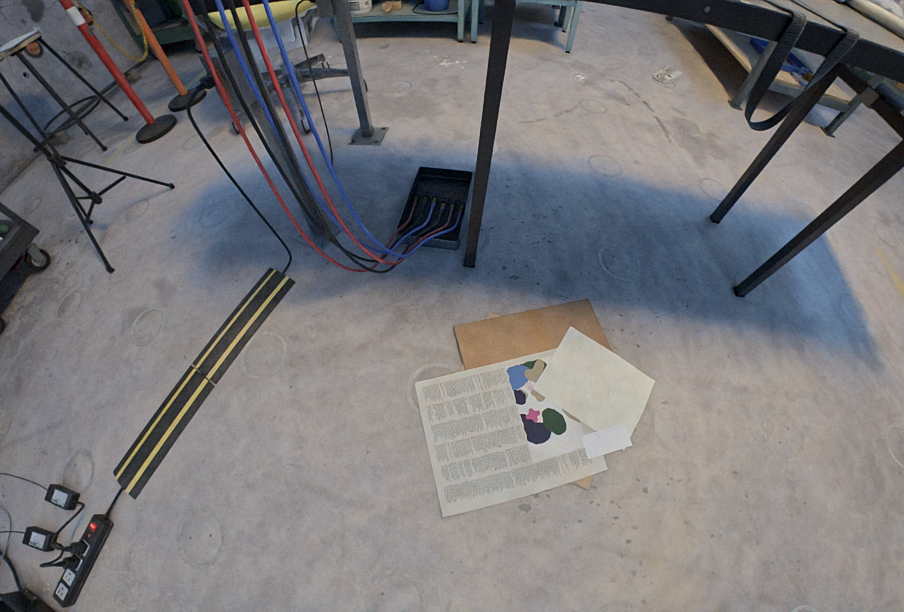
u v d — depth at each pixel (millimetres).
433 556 640
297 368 850
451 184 1148
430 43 1820
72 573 556
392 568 629
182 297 969
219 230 1102
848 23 291
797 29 279
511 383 809
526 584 605
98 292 998
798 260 981
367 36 1937
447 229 1048
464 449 744
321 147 536
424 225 1029
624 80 1581
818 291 916
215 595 588
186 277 1007
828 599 516
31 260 1008
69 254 1104
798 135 1394
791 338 839
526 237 1032
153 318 935
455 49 1761
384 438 764
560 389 794
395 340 881
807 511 615
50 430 757
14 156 1446
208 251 1057
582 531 650
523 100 1441
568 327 876
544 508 679
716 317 883
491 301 928
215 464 730
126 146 1478
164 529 650
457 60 1677
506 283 954
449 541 654
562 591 594
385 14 1745
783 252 725
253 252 1042
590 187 1142
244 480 714
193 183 1251
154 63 2123
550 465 718
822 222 604
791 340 836
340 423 782
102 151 1488
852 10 347
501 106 1412
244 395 816
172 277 1011
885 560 532
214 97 1647
